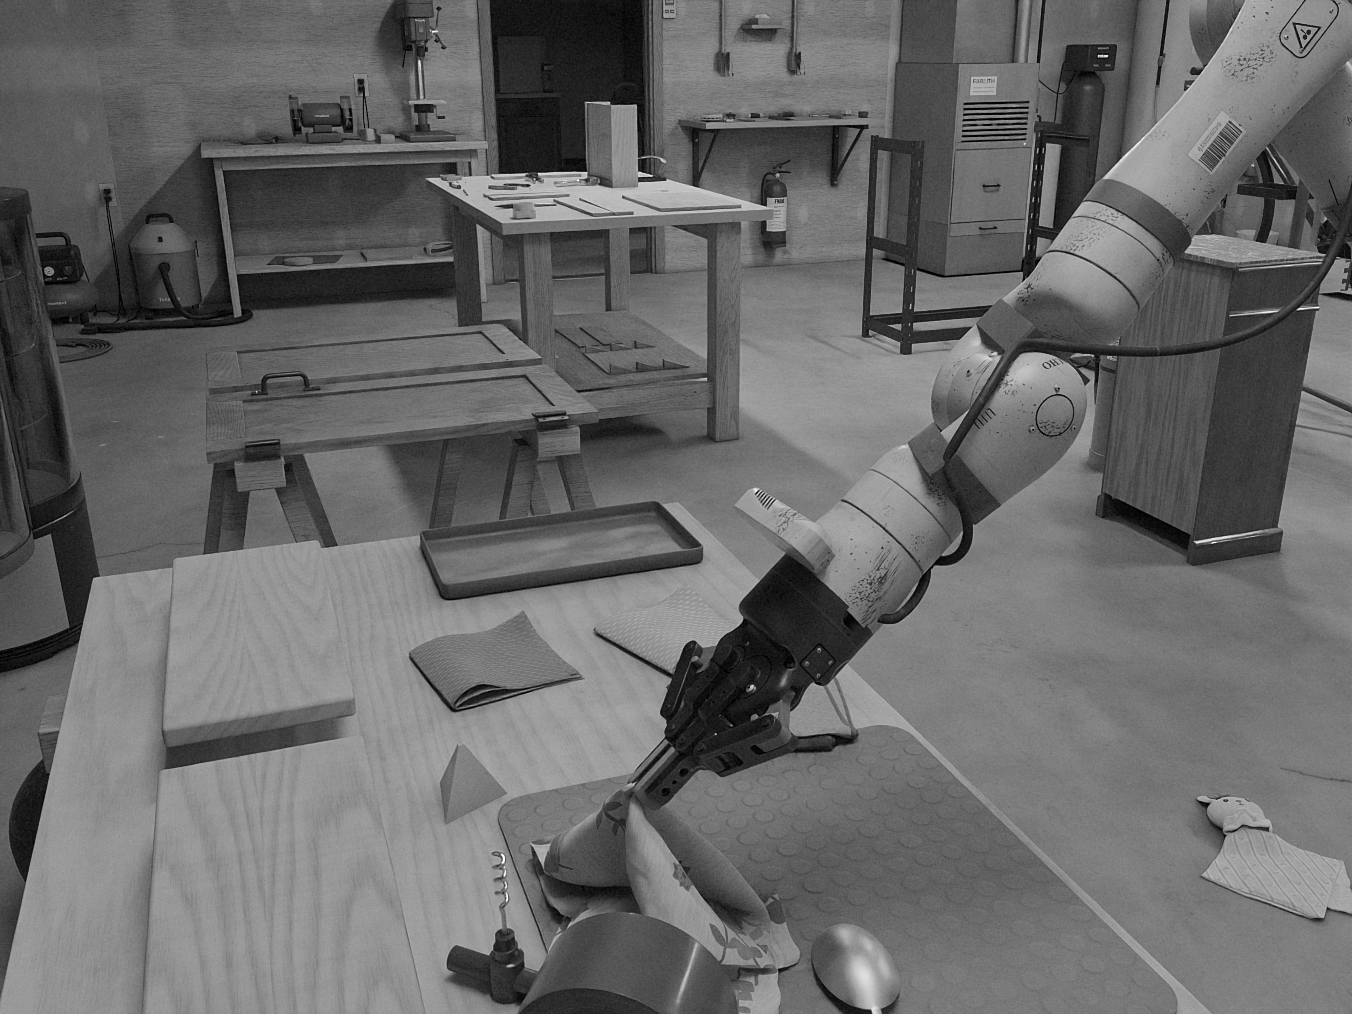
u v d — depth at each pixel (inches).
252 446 71.70
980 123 281.22
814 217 306.37
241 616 44.25
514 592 52.60
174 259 246.28
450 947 31.81
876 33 296.01
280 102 257.19
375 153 247.04
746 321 244.35
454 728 42.08
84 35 241.51
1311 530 137.17
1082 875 80.39
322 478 156.25
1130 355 29.83
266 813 32.79
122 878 34.56
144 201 254.73
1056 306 30.11
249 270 247.44
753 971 29.93
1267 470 127.67
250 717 37.80
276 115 257.75
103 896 33.83
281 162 241.74
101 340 230.33
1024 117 288.46
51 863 35.22
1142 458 133.32
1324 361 210.22
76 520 111.63
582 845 30.99
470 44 265.98
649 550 56.60
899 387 196.10
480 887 34.08
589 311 254.77
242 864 30.74
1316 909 76.49
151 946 27.94
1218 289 119.93
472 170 254.49
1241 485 127.13
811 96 295.74
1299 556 130.23
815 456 163.26
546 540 57.84
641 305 260.36
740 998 29.10
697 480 154.51
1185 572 126.48
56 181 248.17
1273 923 75.87
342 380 87.61
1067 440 29.47
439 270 279.66
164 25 245.53
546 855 32.56
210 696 38.77
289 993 26.51
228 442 72.82
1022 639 112.45
